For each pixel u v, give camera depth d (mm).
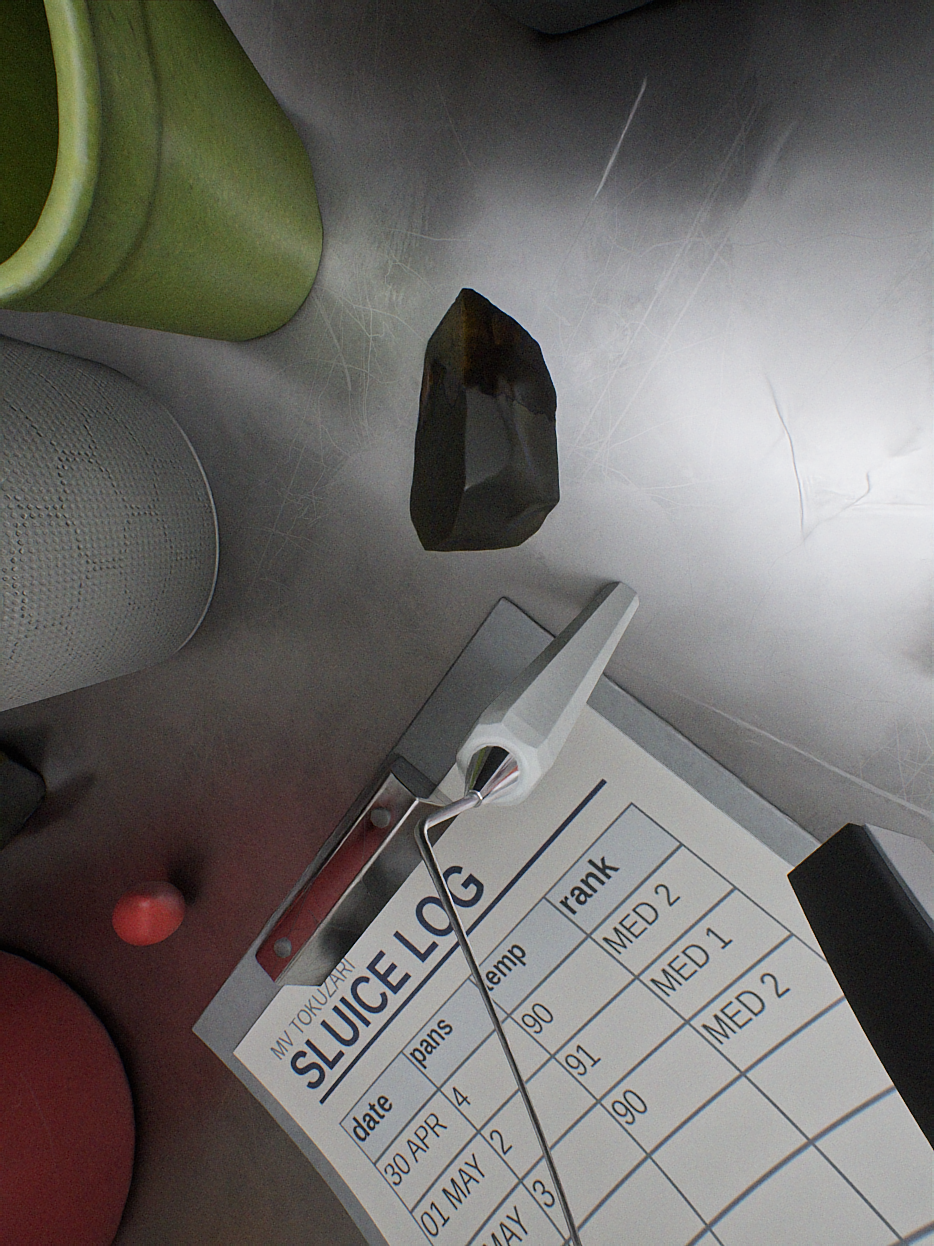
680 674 182
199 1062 279
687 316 163
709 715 182
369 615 210
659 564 178
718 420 166
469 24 167
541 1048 218
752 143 154
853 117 149
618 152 161
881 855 70
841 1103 189
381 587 207
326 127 182
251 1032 261
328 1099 254
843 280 153
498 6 144
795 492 164
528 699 78
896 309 151
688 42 155
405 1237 252
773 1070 194
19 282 121
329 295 192
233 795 245
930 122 146
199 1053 279
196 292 157
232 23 186
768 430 163
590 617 128
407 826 206
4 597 159
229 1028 266
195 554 213
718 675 179
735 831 182
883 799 173
